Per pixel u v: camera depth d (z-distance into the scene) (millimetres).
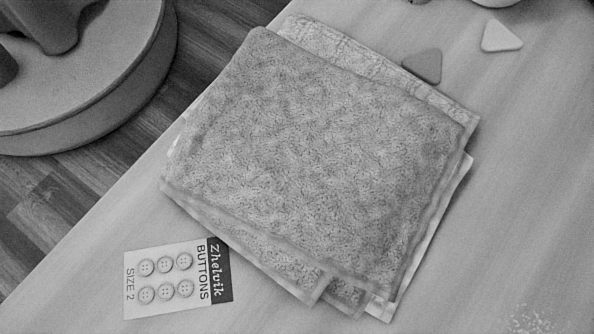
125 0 1283
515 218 300
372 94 288
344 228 261
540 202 304
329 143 279
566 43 364
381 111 283
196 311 280
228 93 289
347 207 263
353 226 261
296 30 347
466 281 283
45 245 1161
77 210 1202
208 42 1444
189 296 284
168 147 333
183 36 1459
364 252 263
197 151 285
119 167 1255
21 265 1139
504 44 360
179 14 1503
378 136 278
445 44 367
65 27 1153
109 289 288
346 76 294
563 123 331
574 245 291
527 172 314
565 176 312
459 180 298
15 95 1148
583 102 338
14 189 1236
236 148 281
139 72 1230
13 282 1121
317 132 283
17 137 1142
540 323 270
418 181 278
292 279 264
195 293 285
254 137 282
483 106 340
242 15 1491
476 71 354
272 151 278
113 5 1276
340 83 294
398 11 384
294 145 279
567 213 300
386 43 369
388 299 271
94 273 293
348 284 270
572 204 303
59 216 1196
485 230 297
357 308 270
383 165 271
